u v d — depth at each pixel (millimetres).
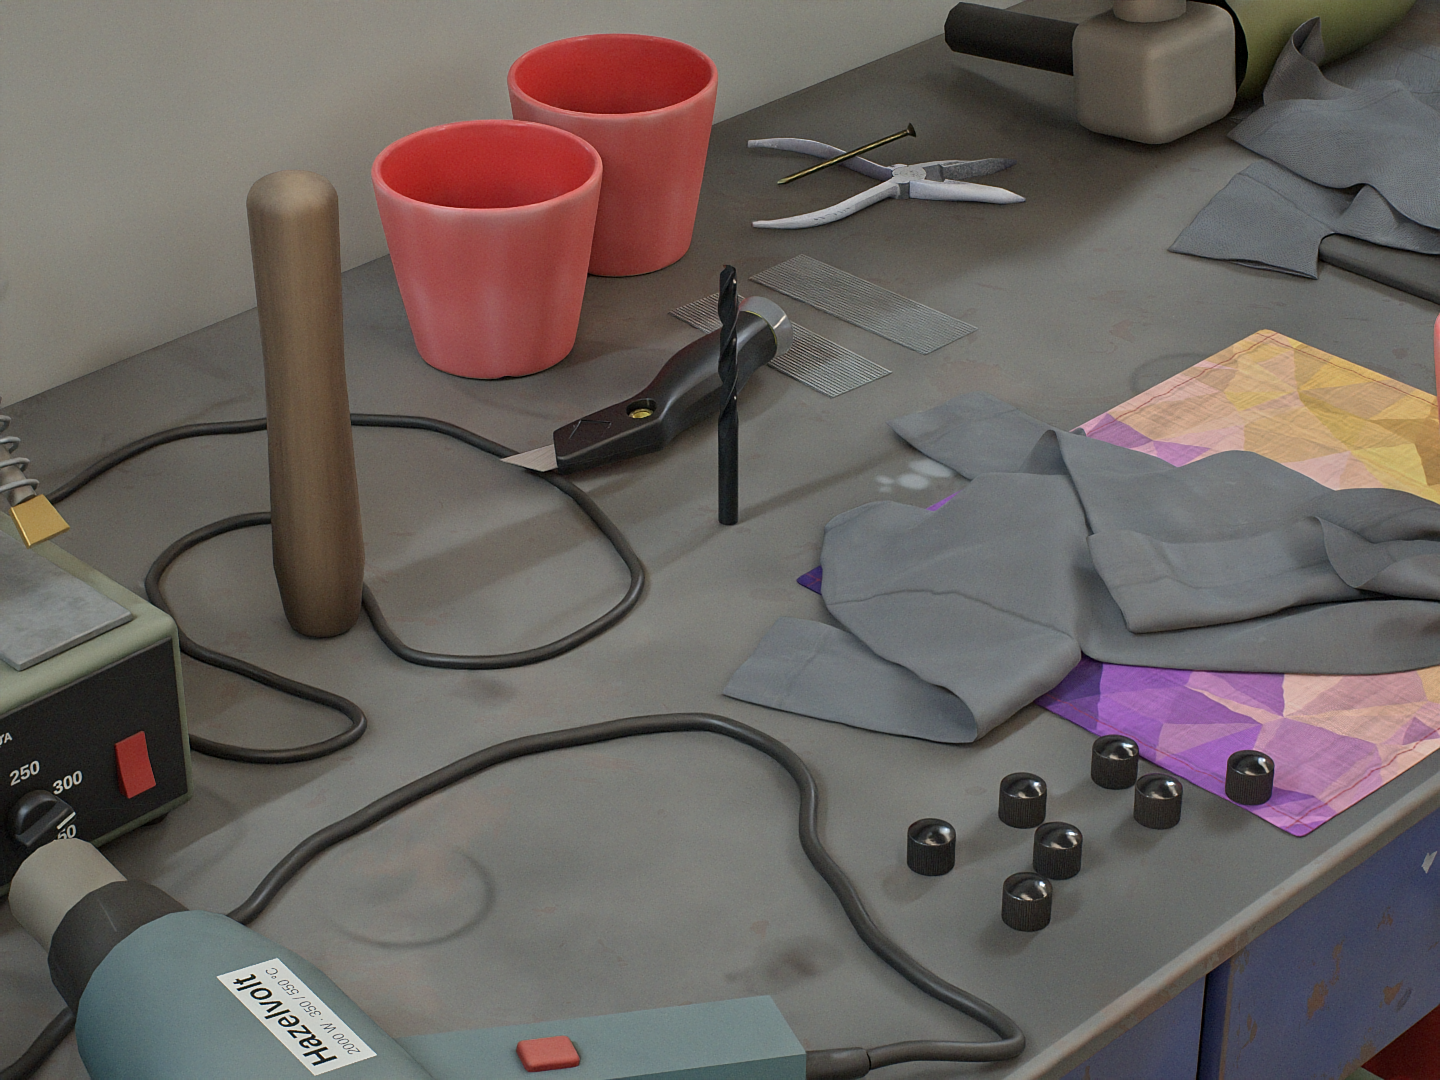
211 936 1045
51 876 1110
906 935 1174
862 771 1265
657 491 1455
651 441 1464
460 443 1495
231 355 1572
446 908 1189
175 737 1213
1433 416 1512
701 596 1378
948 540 1380
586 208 1514
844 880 1191
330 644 1345
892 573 1376
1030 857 1215
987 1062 1113
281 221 1246
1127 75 1752
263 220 1249
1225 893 1195
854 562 1392
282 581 1335
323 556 1322
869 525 1406
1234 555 1383
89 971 1065
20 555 1225
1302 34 1801
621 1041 1046
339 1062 984
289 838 1227
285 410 1291
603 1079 1026
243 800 1249
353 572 1334
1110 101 1767
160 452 1488
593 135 1587
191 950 1037
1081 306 1615
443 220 1491
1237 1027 1231
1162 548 1366
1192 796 1249
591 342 1583
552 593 1380
